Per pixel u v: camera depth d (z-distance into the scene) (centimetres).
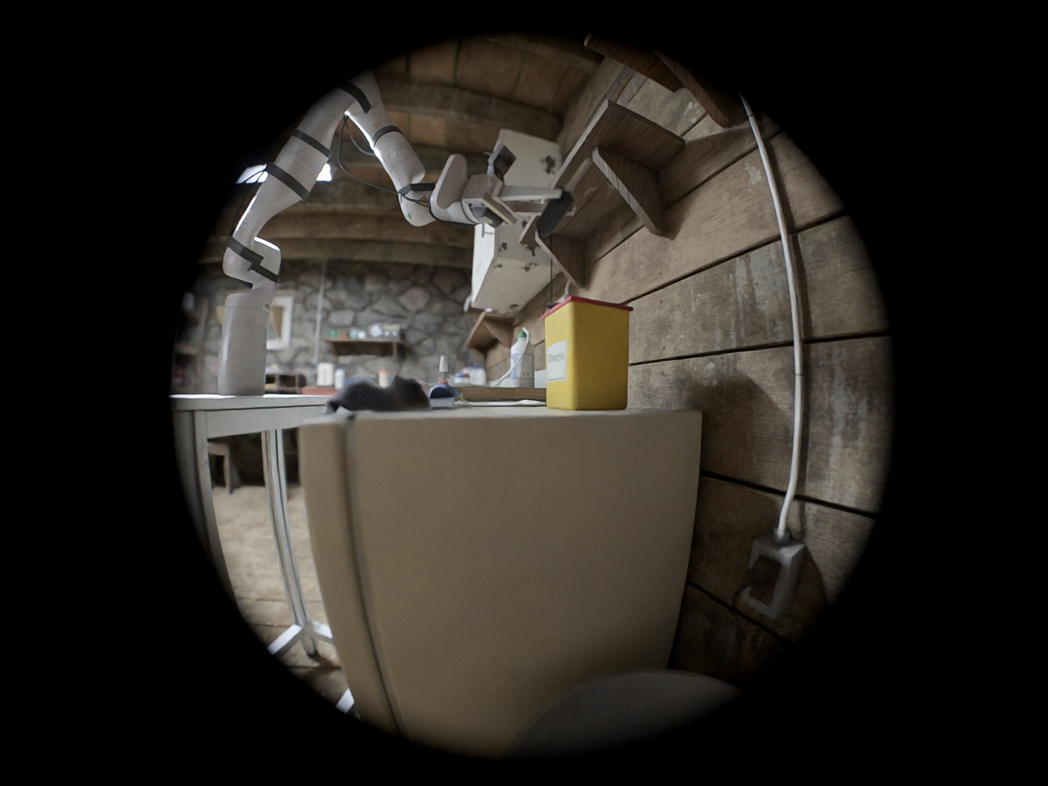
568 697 27.4
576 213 72.5
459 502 30.4
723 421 43.3
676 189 49.9
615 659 39.0
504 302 143.0
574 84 92.8
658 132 42.2
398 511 28.0
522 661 33.1
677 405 53.4
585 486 35.9
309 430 24.9
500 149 36.8
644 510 39.6
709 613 41.0
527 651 33.3
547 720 25.1
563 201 31.2
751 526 36.7
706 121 39.4
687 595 46.5
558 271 104.6
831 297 26.3
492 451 31.7
